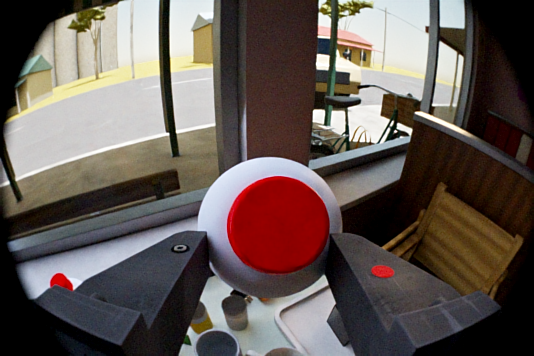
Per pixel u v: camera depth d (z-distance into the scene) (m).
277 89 0.569
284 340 0.413
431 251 0.646
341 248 0.100
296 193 0.092
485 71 1.454
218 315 0.461
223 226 0.112
